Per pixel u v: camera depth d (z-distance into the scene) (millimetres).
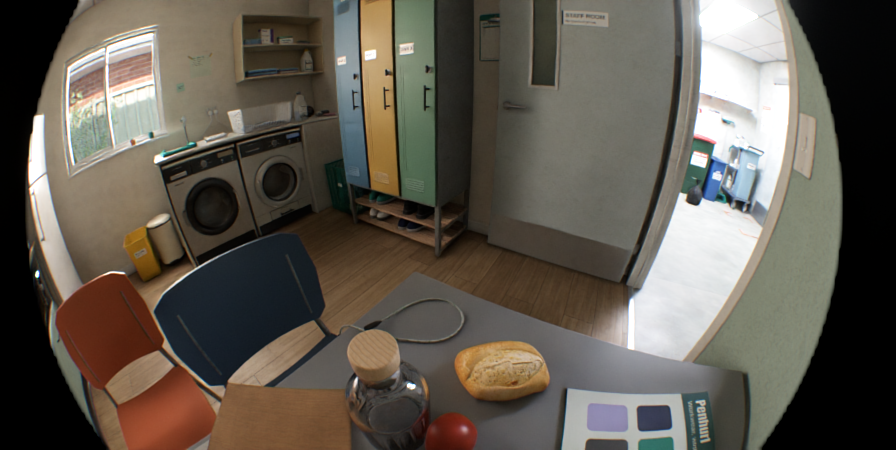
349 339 393
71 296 187
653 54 927
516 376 287
